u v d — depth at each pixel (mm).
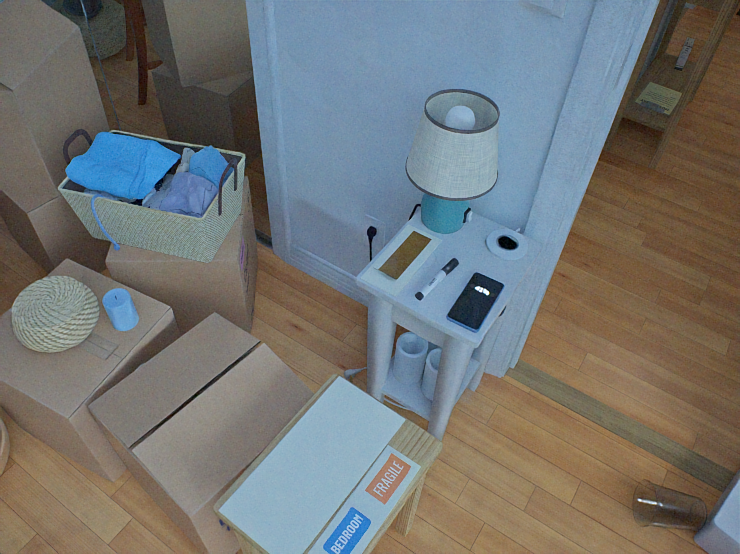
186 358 1353
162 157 1546
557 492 1559
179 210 1464
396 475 1106
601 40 1016
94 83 1805
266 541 1018
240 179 1602
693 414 1729
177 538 1444
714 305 2013
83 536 1435
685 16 3535
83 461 1495
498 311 1213
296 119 1608
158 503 1428
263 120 1675
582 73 1069
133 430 1212
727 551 1399
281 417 1276
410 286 1248
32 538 1426
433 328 1276
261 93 1610
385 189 1579
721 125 2756
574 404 1734
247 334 1386
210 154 1544
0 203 1858
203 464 1189
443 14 1173
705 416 1726
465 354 1241
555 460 1619
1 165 1651
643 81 2625
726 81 3035
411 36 1246
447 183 1192
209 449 1206
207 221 1448
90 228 1581
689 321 1962
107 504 1490
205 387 1327
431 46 1233
